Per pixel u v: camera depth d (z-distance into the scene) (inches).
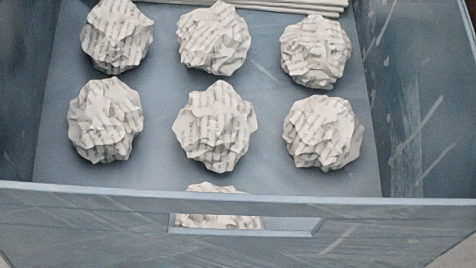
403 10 18.96
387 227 13.11
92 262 15.50
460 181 14.74
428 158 16.84
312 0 23.44
